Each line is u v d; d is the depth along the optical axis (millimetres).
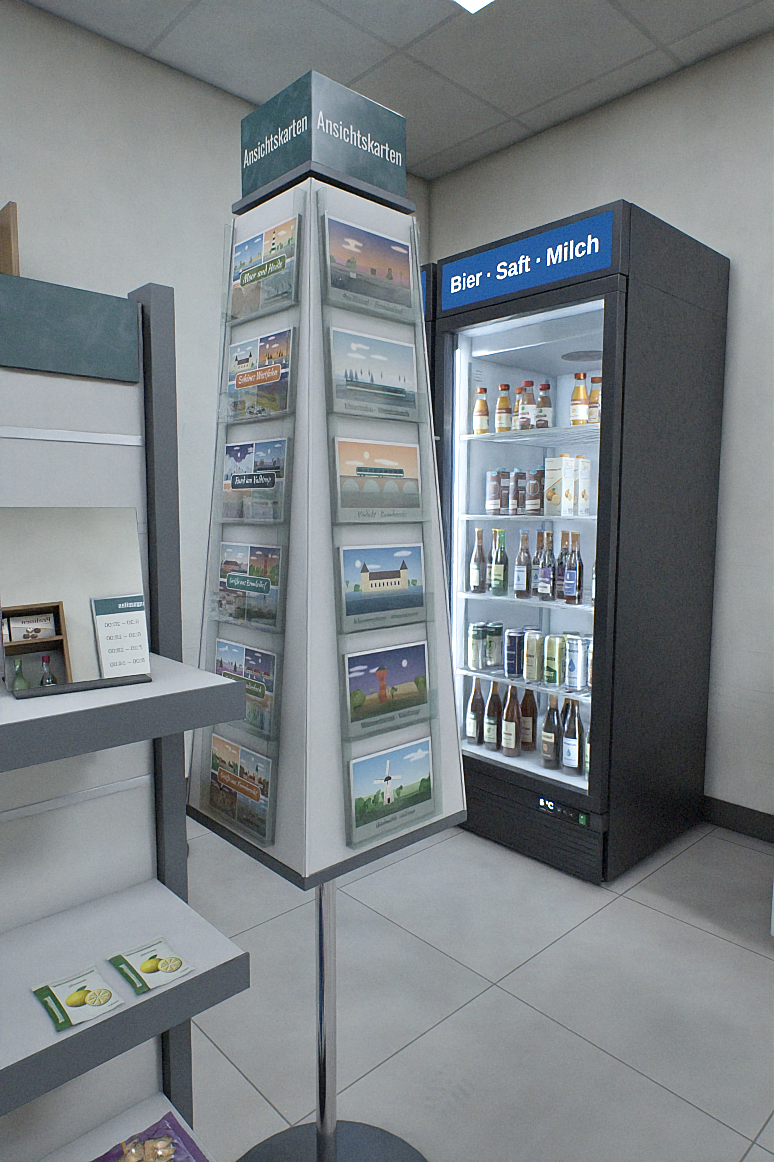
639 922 2027
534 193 3048
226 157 2744
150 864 881
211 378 2770
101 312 784
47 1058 600
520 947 1909
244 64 2553
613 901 2134
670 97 2607
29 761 573
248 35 2395
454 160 3251
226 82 2662
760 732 2519
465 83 2660
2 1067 585
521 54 2489
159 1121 847
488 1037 1584
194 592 2789
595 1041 1574
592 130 2837
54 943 751
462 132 3008
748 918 2049
